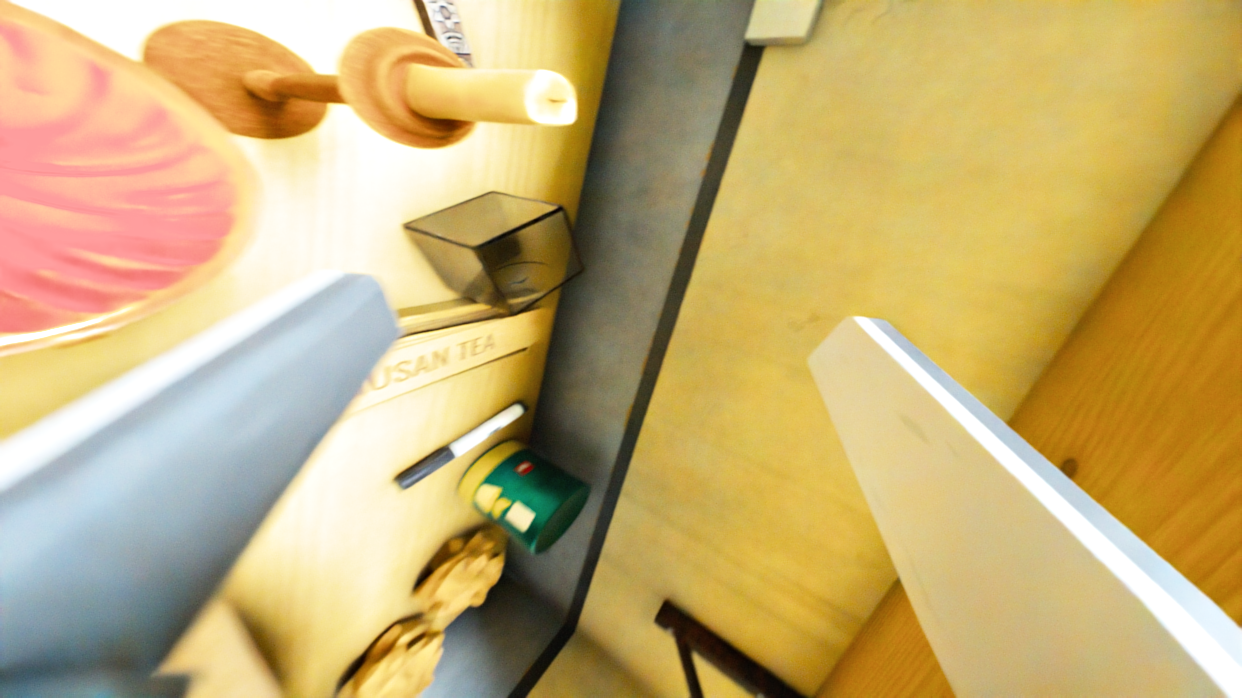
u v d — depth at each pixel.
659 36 0.336
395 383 0.268
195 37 0.152
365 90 0.101
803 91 0.288
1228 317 0.146
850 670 0.312
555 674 0.480
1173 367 0.158
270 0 0.169
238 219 0.127
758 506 0.361
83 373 0.166
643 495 0.429
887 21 0.257
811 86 0.285
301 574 0.294
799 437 0.331
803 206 0.301
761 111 0.305
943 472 0.051
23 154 0.122
